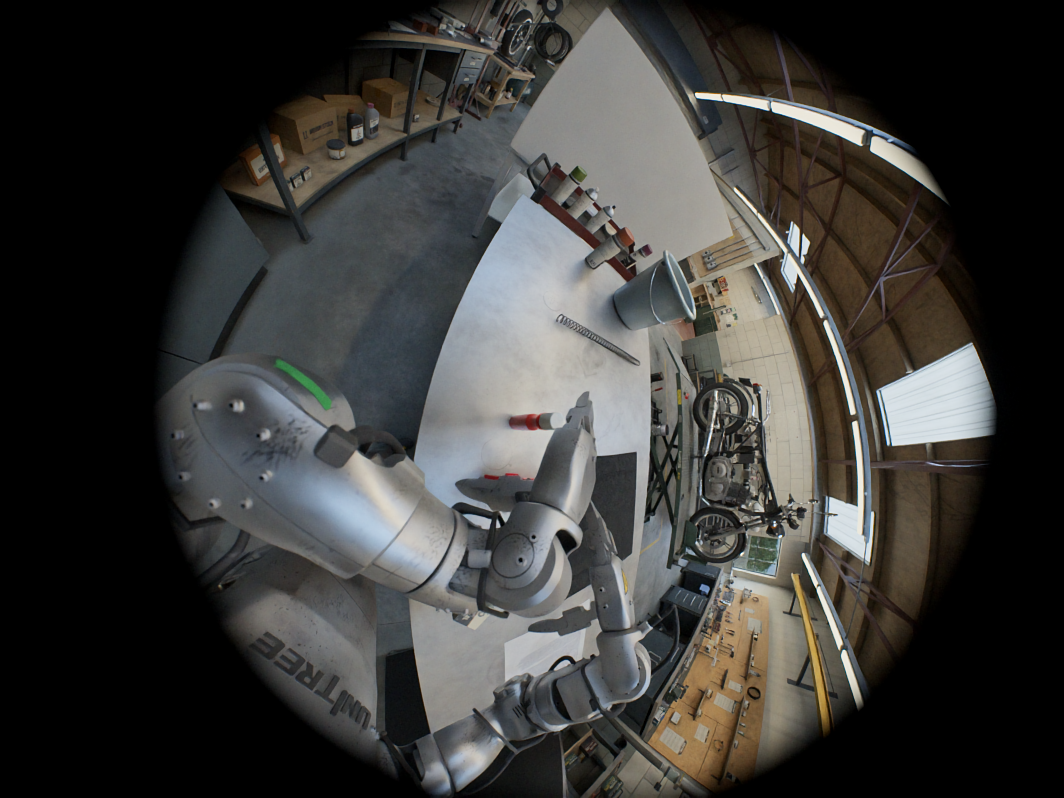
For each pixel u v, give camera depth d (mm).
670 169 615
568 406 494
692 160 539
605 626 129
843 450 2045
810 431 2067
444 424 295
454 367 317
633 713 793
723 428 1702
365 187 578
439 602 63
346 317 630
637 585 2056
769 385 2769
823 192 1177
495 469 346
